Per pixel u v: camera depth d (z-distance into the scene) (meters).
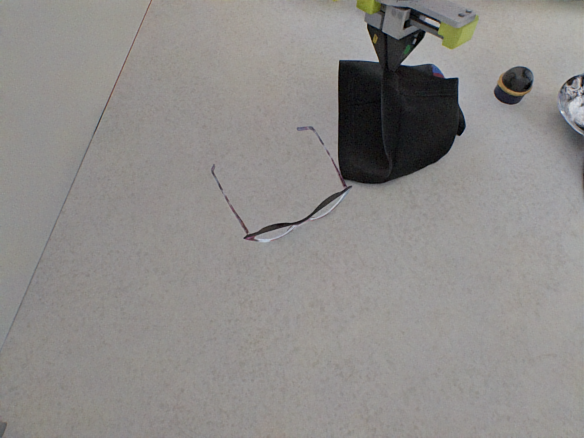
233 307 0.401
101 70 0.509
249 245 0.431
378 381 0.366
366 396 0.361
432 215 0.439
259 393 0.365
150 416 0.359
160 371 0.376
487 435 0.344
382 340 0.382
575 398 0.354
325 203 0.409
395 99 0.430
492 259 0.414
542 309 0.390
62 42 0.432
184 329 0.393
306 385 0.366
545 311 0.389
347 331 0.387
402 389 0.362
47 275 0.423
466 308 0.393
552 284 0.400
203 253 0.428
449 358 0.373
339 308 0.397
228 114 0.513
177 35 0.583
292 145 0.488
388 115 0.432
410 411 0.354
